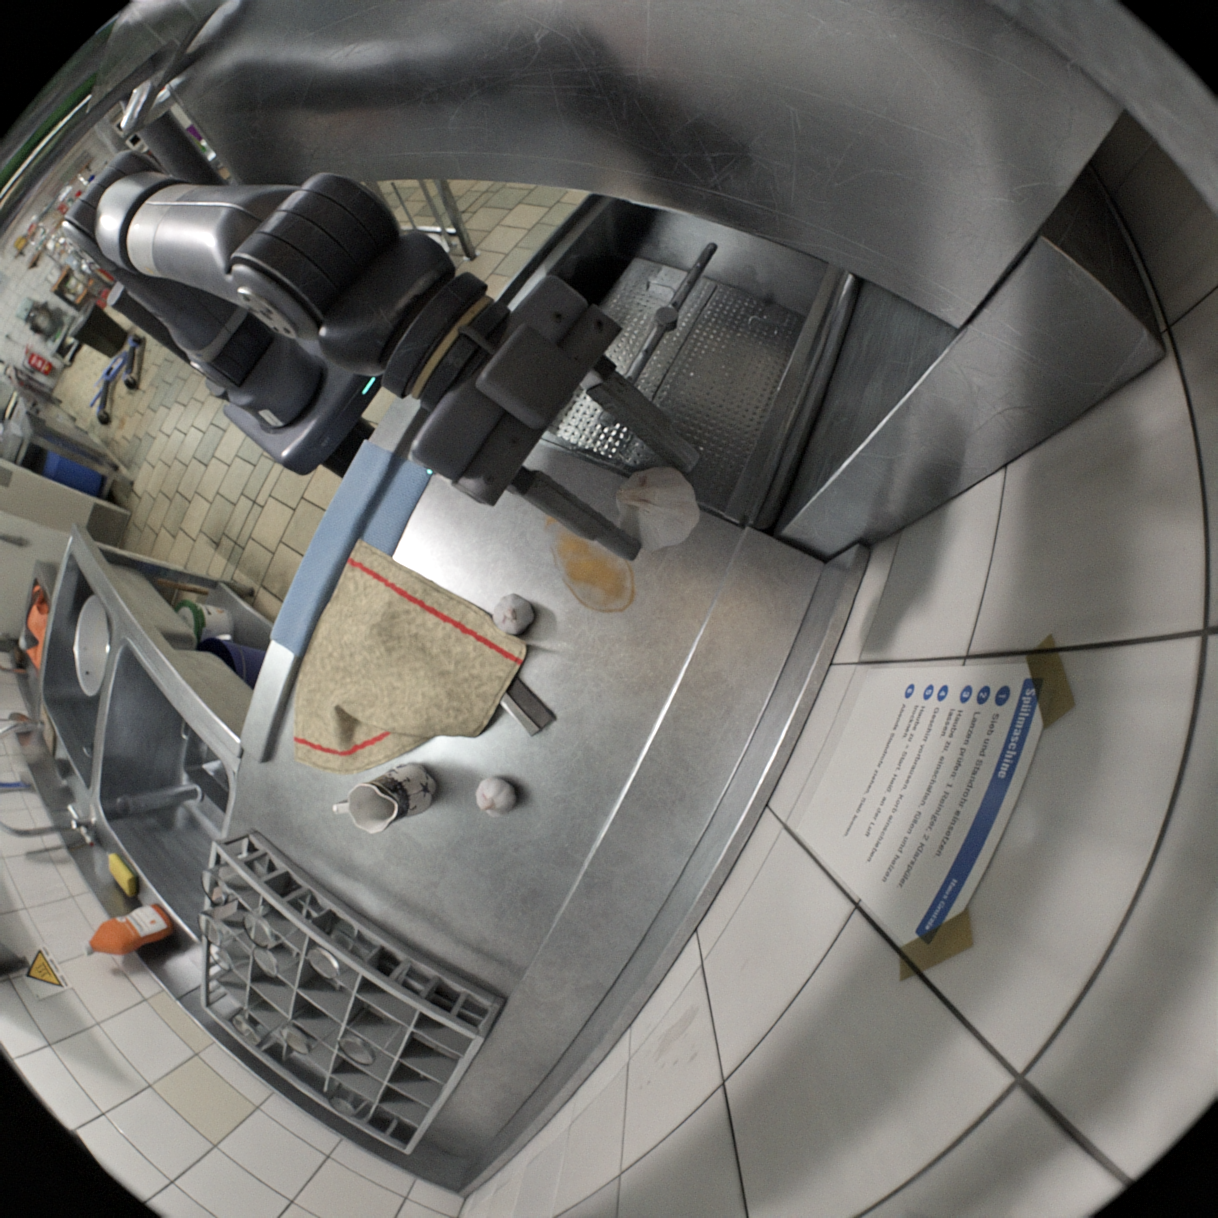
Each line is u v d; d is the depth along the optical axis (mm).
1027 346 158
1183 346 82
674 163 162
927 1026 109
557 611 594
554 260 690
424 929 533
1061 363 150
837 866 254
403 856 552
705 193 175
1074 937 77
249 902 485
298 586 593
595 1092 336
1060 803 117
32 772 480
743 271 829
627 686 576
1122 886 70
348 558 611
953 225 125
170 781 837
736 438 827
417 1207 248
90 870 465
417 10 79
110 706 616
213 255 127
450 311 164
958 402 225
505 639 574
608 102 135
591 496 616
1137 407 121
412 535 620
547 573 603
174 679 600
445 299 161
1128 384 127
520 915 534
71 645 750
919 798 212
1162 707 85
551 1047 475
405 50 105
